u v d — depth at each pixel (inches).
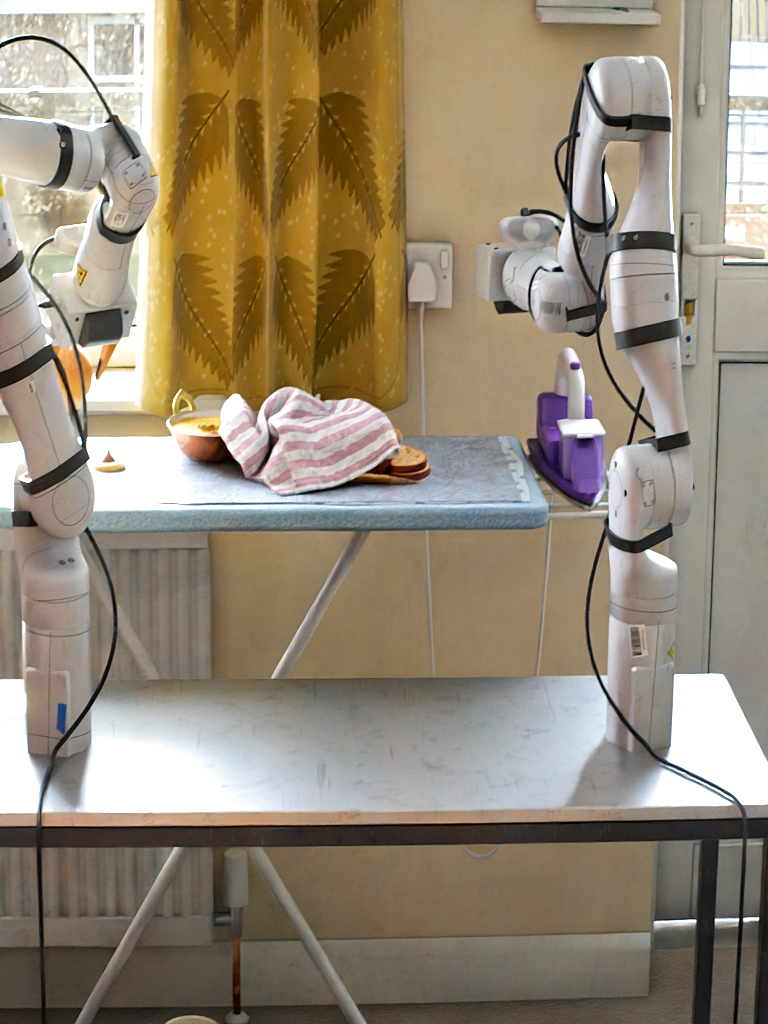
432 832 120.43
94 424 158.42
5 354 119.57
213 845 119.94
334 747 127.34
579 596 163.10
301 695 134.13
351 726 130.06
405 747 127.47
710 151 166.75
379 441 142.03
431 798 121.41
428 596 159.84
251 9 150.03
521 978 168.03
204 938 162.20
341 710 132.16
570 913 167.89
